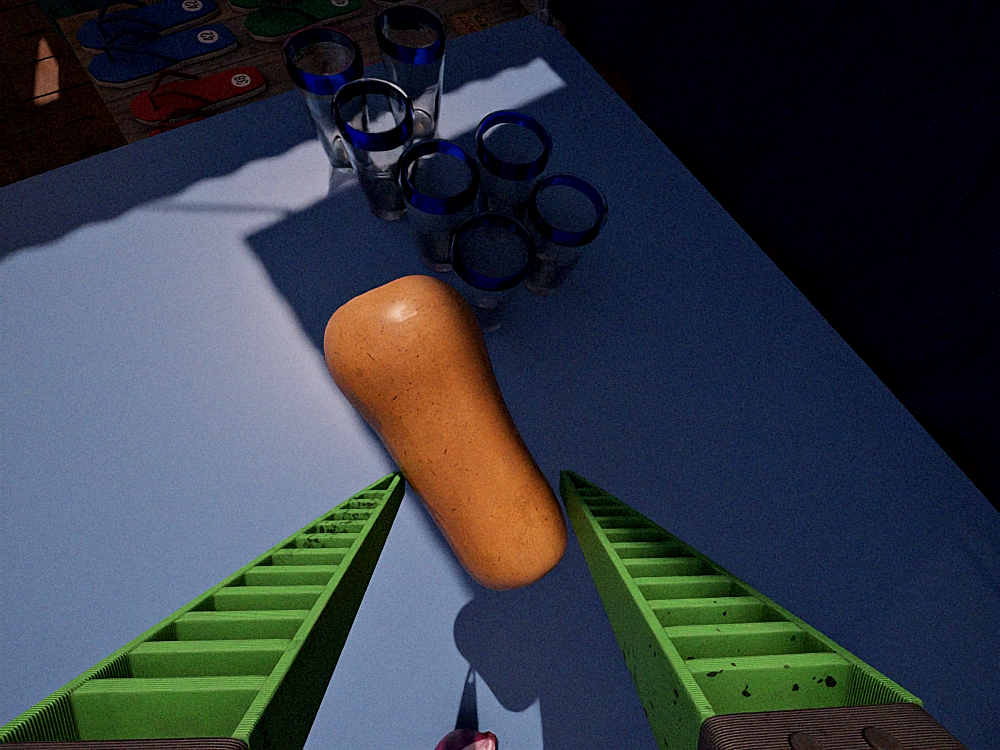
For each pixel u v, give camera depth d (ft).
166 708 0.212
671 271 2.074
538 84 2.355
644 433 1.782
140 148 1.863
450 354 0.446
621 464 1.725
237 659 0.240
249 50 2.792
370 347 0.423
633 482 1.708
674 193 2.242
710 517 1.709
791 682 0.234
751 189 2.141
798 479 1.819
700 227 2.193
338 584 0.307
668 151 2.337
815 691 0.237
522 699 1.413
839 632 1.637
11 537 1.345
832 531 1.766
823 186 1.883
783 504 1.773
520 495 0.491
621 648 0.318
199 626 0.265
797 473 1.828
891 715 0.200
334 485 1.540
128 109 2.513
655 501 1.696
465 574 1.510
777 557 1.696
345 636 0.322
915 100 1.493
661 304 2.003
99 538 1.381
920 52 1.417
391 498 0.484
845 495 1.828
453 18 3.169
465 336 0.463
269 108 2.034
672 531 1.668
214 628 0.266
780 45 1.761
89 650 1.284
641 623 0.278
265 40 2.825
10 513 1.365
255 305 1.711
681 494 1.721
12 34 4.879
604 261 2.034
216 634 0.266
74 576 1.338
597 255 2.039
